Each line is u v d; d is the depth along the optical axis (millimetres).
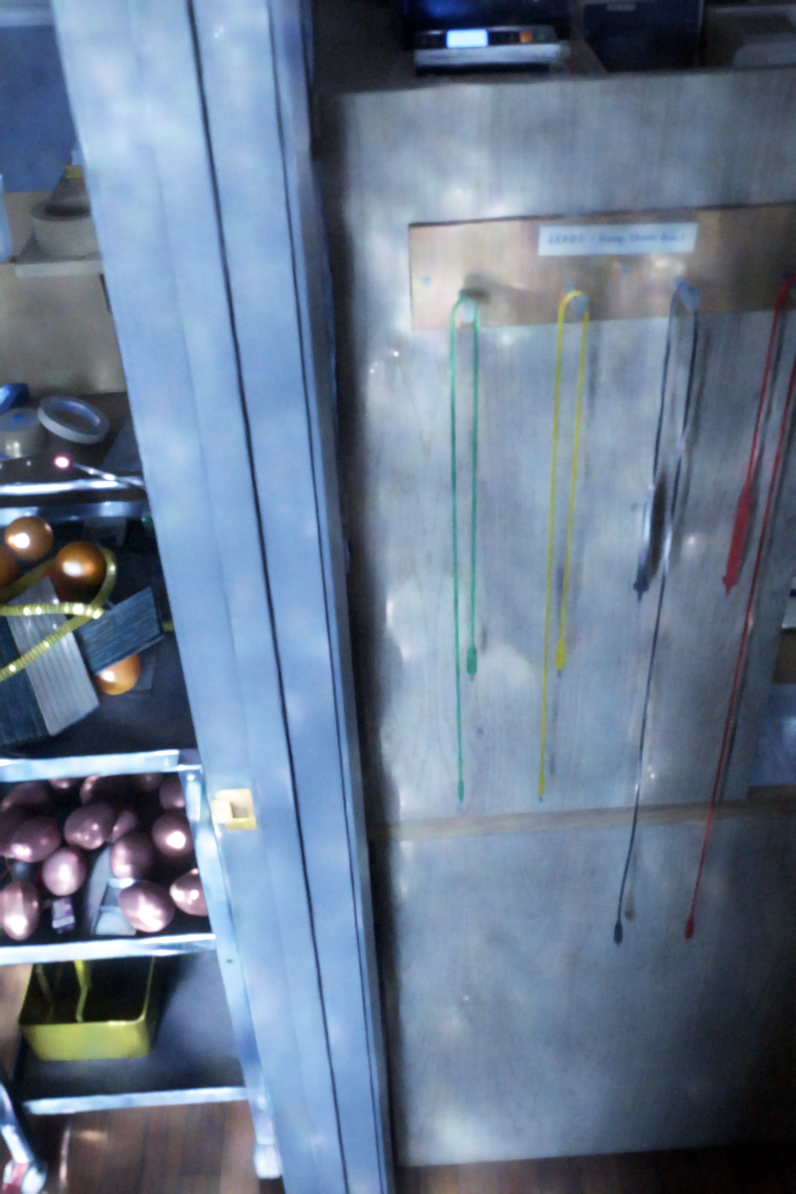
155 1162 1826
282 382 867
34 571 1581
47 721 1366
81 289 1978
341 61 1036
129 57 728
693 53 3357
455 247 907
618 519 1084
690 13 3293
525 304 939
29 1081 1789
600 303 941
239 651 1007
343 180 885
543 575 1120
